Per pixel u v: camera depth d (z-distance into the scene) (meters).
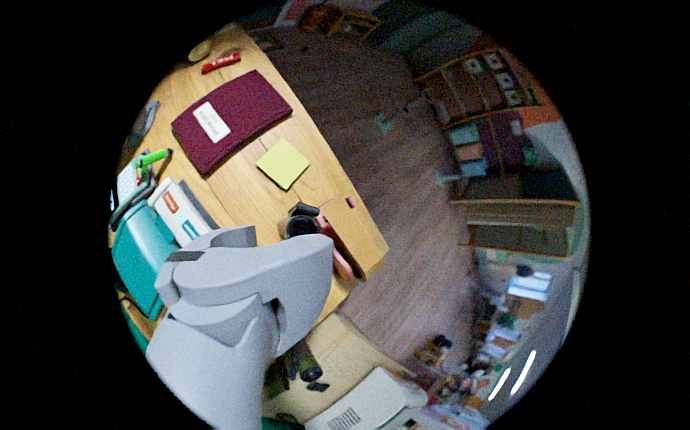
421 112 1.696
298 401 0.252
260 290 0.070
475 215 1.883
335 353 0.300
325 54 0.946
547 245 1.159
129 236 0.066
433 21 0.535
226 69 0.167
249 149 0.241
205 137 0.180
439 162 1.925
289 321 0.093
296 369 0.179
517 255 2.289
